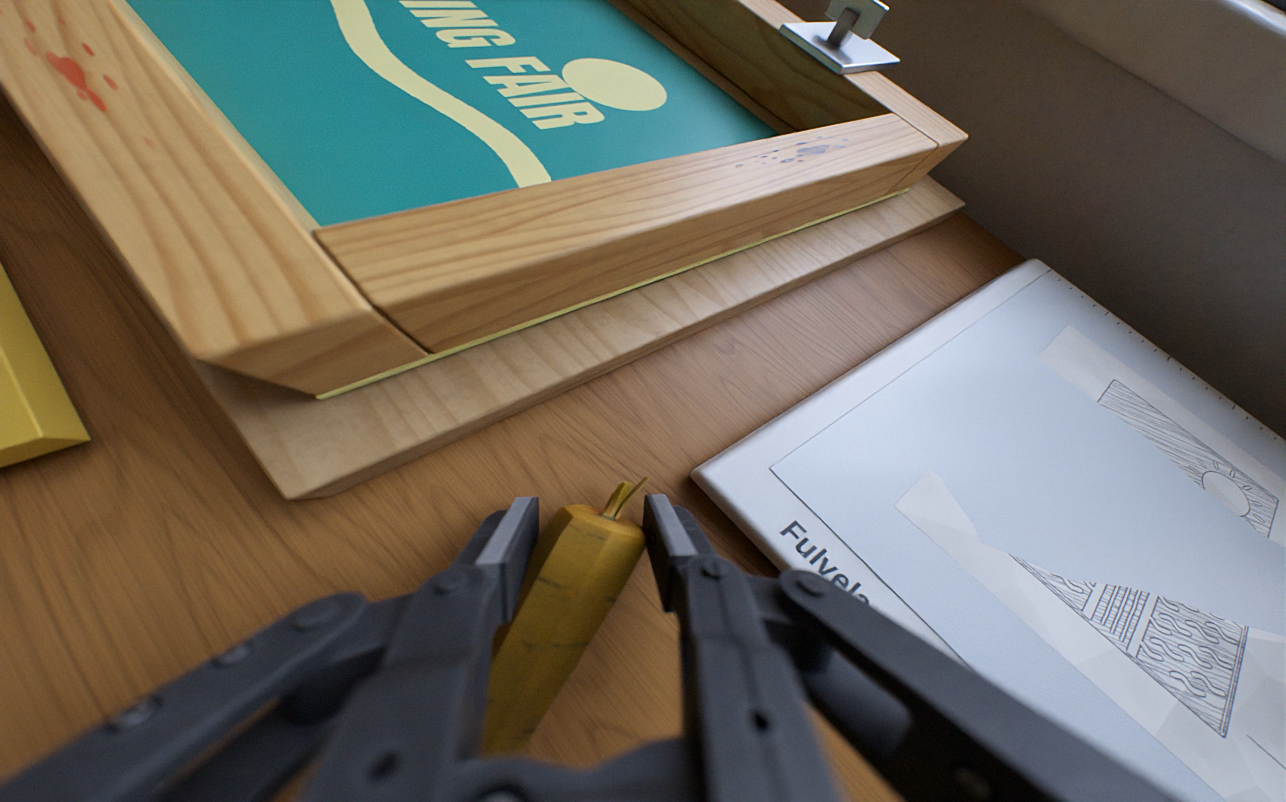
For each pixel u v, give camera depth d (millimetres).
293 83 132
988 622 108
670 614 106
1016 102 207
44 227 114
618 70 182
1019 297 183
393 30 157
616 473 119
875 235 177
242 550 92
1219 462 161
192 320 62
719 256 141
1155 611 122
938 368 149
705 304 135
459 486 108
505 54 167
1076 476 140
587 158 148
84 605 82
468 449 113
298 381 80
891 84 169
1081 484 139
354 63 143
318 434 91
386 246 76
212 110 97
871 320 177
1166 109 174
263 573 91
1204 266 196
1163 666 114
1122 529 134
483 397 103
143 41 86
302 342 69
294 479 86
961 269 211
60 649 78
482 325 98
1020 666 104
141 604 84
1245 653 122
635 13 212
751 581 67
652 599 106
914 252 208
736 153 118
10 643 77
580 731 91
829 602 56
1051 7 167
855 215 181
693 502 121
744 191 110
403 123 135
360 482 101
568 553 81
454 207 84
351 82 138
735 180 112
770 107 193
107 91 78
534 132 148
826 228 171
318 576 93
